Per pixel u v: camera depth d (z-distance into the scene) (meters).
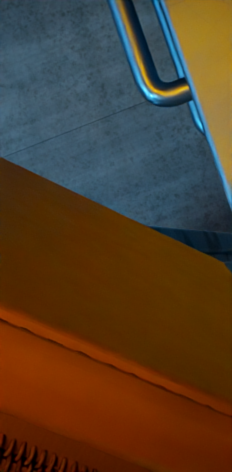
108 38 1.241
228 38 0.345
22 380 0.112
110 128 1.240
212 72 0.346
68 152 1.251
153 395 0.118
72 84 1.251
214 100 0.346
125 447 0.117
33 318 0.116
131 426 0.117
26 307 0.118
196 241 0.736
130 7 0.449
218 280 0.183
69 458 0.117
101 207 0.189
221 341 0.147
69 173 1.251
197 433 0.119
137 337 0.129
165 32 0.584
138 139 1.233
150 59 0.448
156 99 0.445
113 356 0.119
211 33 0.346
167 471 0.119
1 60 1.271
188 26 0.348
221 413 0.122
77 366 0.115
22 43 1.265
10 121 1.268
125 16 0.447
